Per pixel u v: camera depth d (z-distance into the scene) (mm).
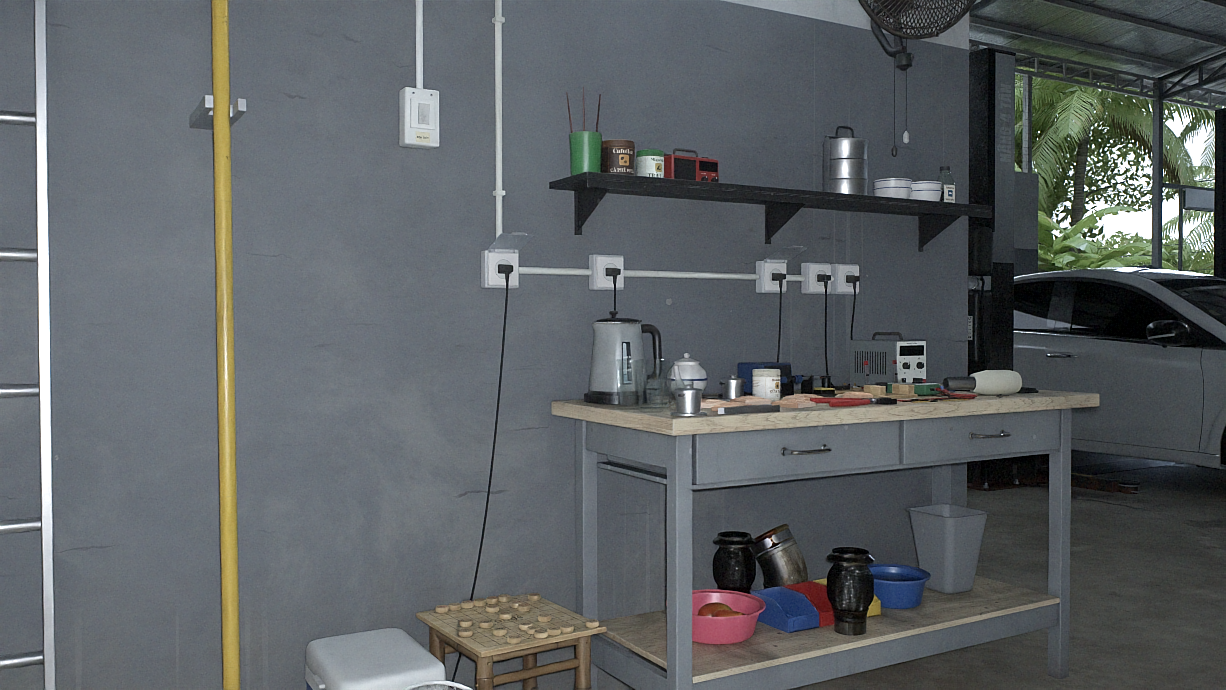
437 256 2540
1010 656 3159
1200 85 13732
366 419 2456
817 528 3191
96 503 2163
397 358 2493
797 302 3133
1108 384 6526
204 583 2275
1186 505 5767
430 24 2520
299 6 2358
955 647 2736
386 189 2471
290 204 2356
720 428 2242
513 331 2649
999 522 5292
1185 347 6134
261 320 2328
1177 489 6324
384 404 2478
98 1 2147
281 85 2341
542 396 2695
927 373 3427
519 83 2645
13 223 2076
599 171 2610
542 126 2681
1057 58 13120
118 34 2168
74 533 2142
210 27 2261
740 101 3009
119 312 2179
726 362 3000
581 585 2660
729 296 3001
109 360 2171
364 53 2438
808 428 2443
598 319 2778
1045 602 2912
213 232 2272
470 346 2589
